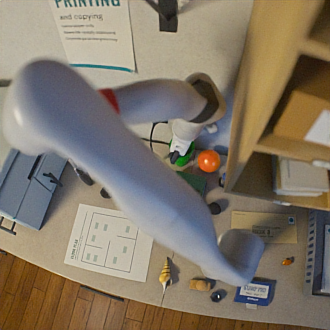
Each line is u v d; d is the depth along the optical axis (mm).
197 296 647
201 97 396
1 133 585
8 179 561
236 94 526
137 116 332
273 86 212
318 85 244
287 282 649
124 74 659
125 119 328
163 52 563
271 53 222
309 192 413
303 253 691
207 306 630
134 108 324
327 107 238
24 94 179
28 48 613
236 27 453
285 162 414
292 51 172
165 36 518
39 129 191
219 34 480
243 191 447
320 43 157
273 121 317
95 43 568
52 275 1378
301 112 259
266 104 236
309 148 300
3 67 707
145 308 1292
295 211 765
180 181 305
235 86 576
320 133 278
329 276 638
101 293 743
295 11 147
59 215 775
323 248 689
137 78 663
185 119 425
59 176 831
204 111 413
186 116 405
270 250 705
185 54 554
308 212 760
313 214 711
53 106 194
